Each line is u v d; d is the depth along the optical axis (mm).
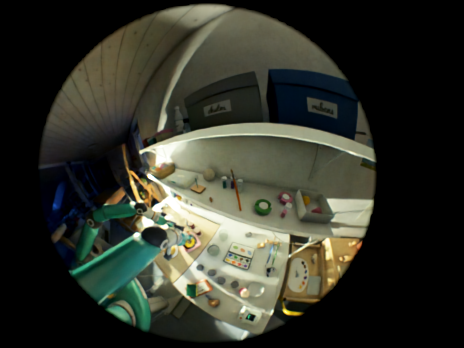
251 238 448
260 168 350
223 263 335
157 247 113
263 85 165
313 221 111
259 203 262
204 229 600
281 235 371
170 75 314
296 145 204
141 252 80
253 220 228
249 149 344
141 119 853
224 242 473
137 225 613
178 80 320
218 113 166
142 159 1833
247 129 128
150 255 89
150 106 601
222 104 149
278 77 52
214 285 207
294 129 77
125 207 244
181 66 246
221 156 450
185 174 638
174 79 325
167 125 583
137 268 53
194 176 584
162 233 145
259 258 299
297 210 186
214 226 613
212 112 172
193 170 649
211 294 155
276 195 290
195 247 446
